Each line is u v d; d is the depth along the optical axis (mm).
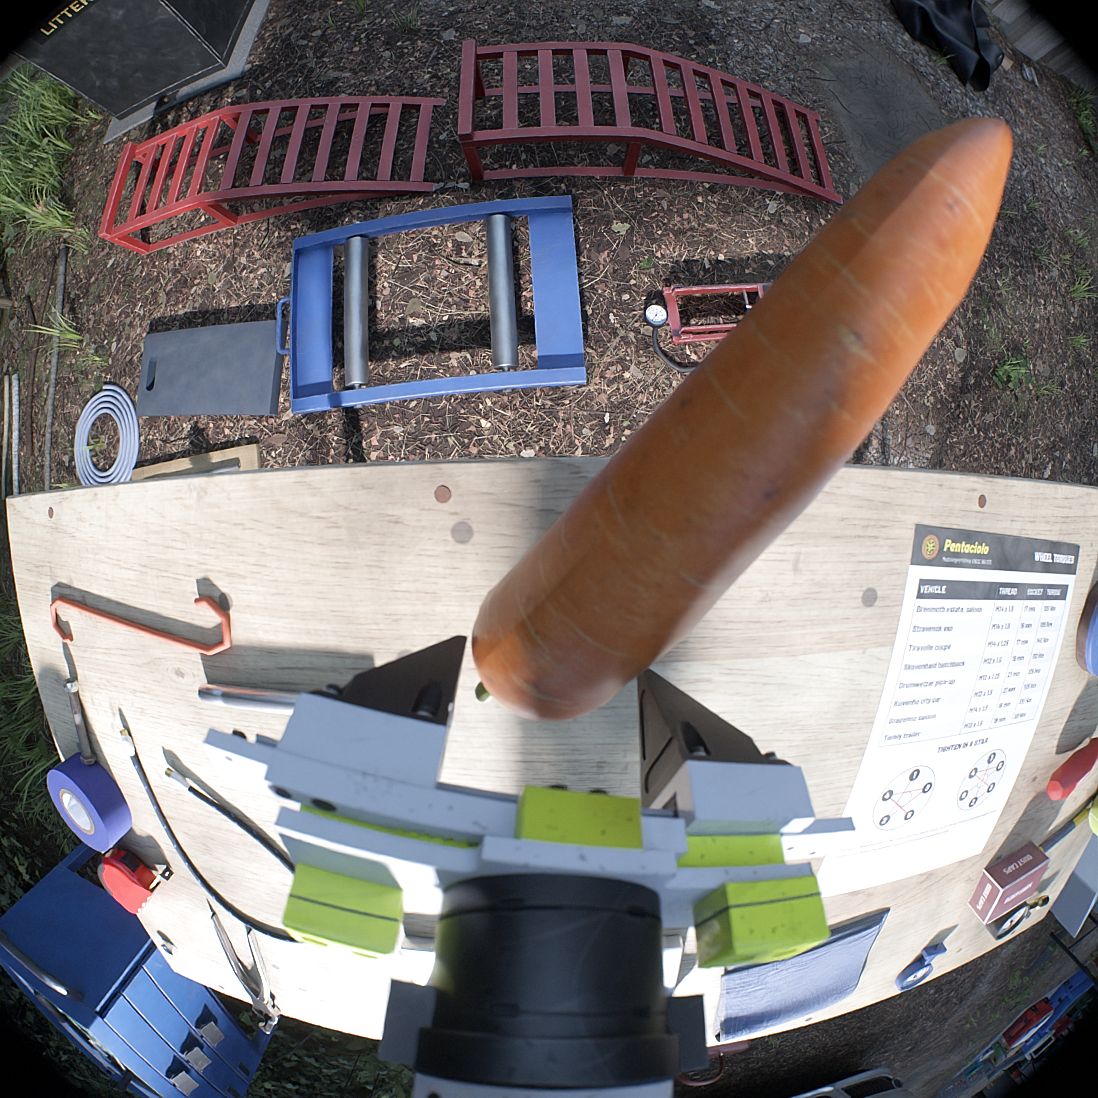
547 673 160
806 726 282
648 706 184
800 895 101
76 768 289
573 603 145
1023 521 257
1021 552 260
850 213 83
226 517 274
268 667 287
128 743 297
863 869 300
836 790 289
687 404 116
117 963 545
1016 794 291
